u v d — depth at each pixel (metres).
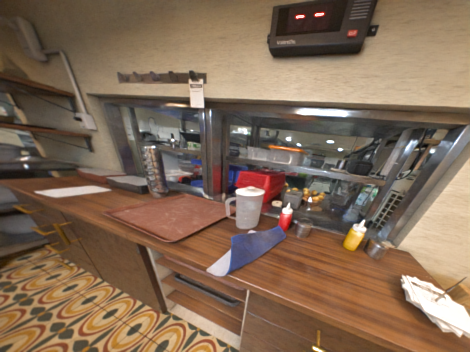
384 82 0.360
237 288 0.407
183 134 1.103
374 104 0.386
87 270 0.738
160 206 0.569
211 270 0.308
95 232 0.489
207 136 0.629
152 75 0.543
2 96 1.617
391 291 0.323
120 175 0.776
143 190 0.666
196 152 0.845
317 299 0.279
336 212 0.929
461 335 0.251
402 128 0.598
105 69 0.617
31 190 0.550
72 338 0.546
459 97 0.330
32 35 0.650
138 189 0.651
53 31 0.627
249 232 0.475
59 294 0.682
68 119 0.840
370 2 0.295
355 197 0.990
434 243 0.467
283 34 0.358
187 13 0.439
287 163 0.725
